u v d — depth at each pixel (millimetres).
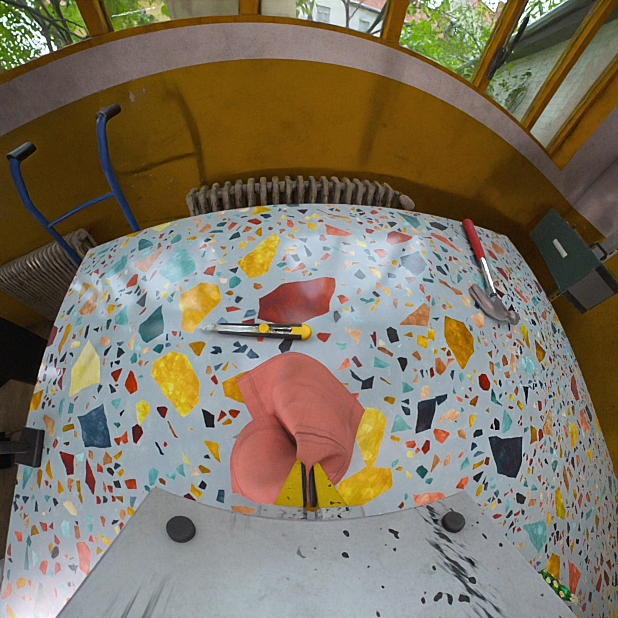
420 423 219
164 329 241
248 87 366
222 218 362
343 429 136
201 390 212
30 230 361
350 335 269
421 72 327
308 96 435
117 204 553
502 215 992
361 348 262
